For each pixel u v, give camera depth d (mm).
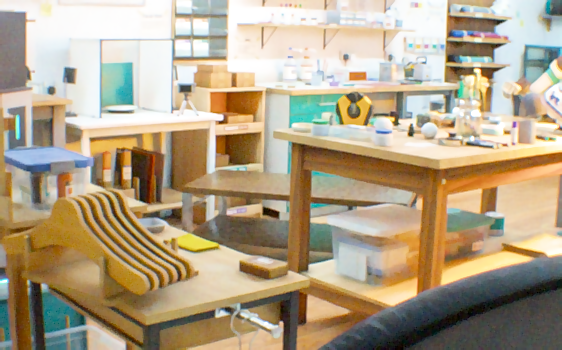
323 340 3342
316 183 4468
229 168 5261
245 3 5693
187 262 1551
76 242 1533
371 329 1075
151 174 4770
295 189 3424
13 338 2011
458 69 7315
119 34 5079
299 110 5322
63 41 4829
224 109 5677
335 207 5756
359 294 3196
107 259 1489
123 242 1539
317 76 6060
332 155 3248
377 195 4180
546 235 4010
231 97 5626
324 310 3714
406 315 1096
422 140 3203
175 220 5388
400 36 6799
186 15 5370
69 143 4962
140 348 1569
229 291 1603
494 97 7827
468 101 3202
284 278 1699
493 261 3679
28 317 2007
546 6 8021
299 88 5330
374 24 6425
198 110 5158
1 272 3243
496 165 3076
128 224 1599
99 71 4523
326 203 4098
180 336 1577
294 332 1720
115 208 1606
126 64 5067
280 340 3331
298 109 5315
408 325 1085
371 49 6590
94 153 5089
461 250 3777
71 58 4800
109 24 5020
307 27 5931
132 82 5108
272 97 5400
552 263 1264
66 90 4596
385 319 1090
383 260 3271
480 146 3056
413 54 6940
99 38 4823
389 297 3155
